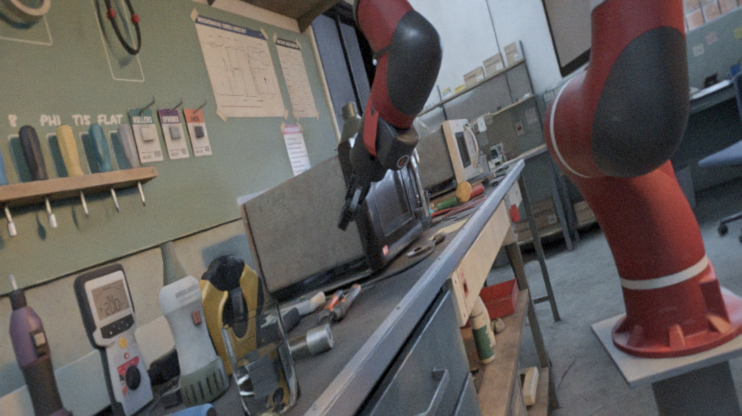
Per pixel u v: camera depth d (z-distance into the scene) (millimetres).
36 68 1048
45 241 979
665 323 747
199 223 1377
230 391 729
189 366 711
